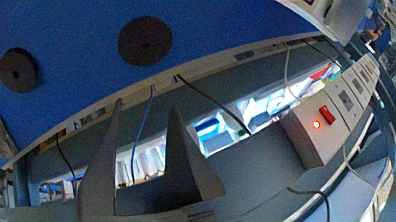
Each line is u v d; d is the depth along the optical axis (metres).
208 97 0.277
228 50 0.276
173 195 0.113
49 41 0.115
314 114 0.148
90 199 0.052
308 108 0.153
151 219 0.062
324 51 0.374
